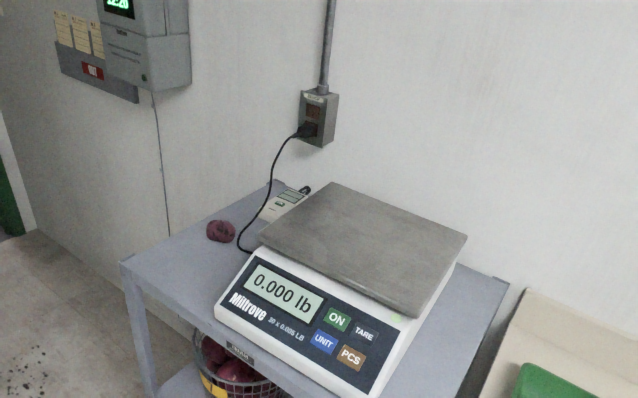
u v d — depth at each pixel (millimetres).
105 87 1399
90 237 2016
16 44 1665
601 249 744
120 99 1408
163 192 1488
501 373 777
